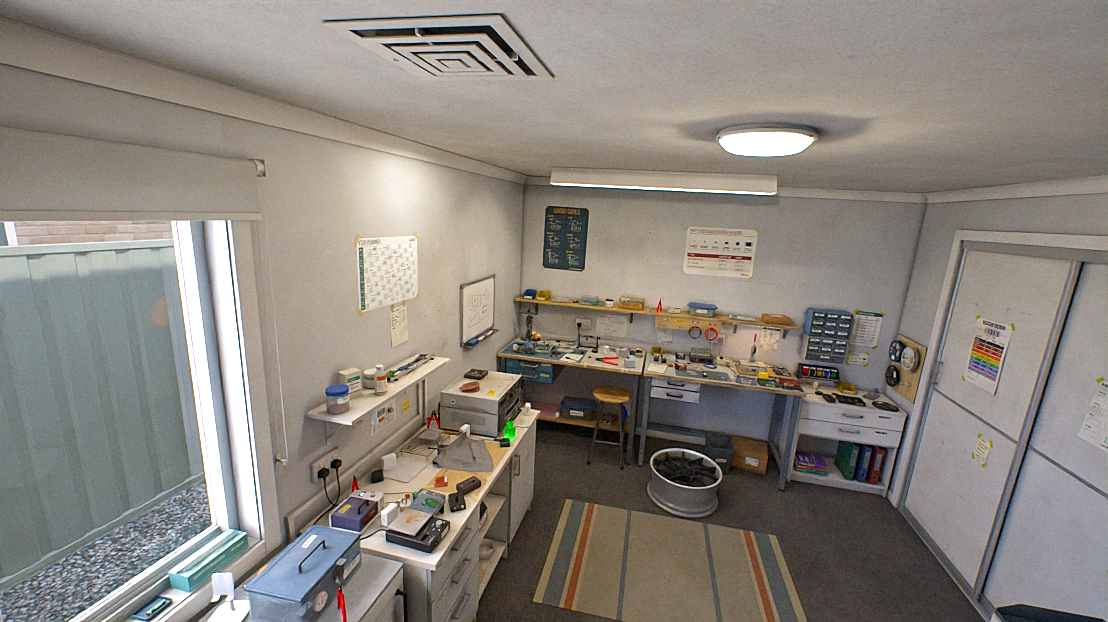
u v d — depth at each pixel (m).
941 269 3.171
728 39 0.760
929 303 3.273
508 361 3.856
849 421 3.476
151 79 1.132
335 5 0.715
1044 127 1.216
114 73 1.061
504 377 2.898
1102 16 0.603
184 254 1.394
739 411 4.092
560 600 2.431
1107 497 1.924
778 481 3.687
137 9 0.772
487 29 0.775
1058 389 2.218
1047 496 2.217
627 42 0.800
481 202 3.242
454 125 1.728
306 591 1.357
